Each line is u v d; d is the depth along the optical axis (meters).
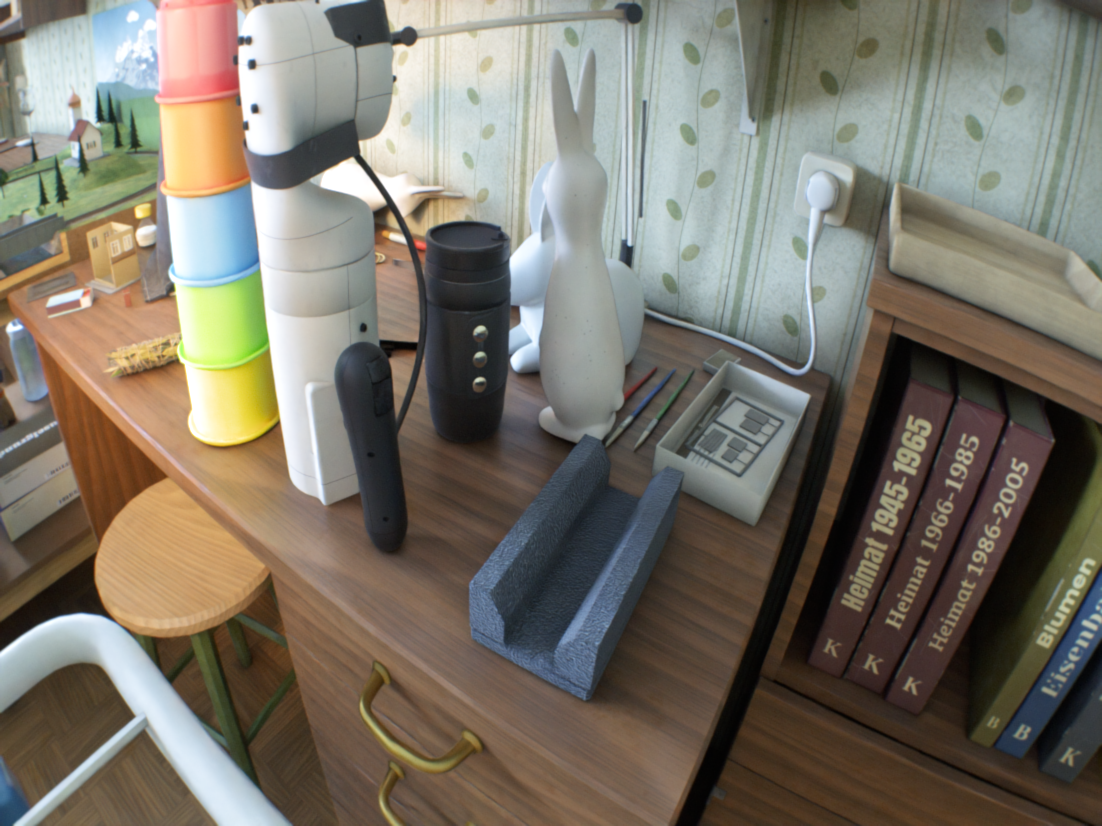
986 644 0.570
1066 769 0.464
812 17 0.606
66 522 1.150
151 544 0.851
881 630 0.555
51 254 0.905
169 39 0.397
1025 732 0.488
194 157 0.440
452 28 0.615
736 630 0.424
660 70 0.731
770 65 0.654
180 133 0.430
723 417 0.638
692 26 0.686
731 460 0.575
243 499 0.497
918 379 0.465
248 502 0.495
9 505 1.063
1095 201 0.489
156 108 1.412
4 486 1.048
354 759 0.615
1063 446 0.499
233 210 0.478
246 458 0.540
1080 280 0.465
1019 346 0.360
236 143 0.462
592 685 0.369
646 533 0.429
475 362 0.532
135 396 0.608
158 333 0.725
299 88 0.357
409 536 0.481
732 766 0.678
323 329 0.440
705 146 0.737
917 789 0.540
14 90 2.166
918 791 0.540
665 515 0.452
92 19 1.486
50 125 1.961
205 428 0.550
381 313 0.794
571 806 0.407
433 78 0.922
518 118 0.869
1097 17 0.407
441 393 0.556
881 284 0.407
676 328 0.815
